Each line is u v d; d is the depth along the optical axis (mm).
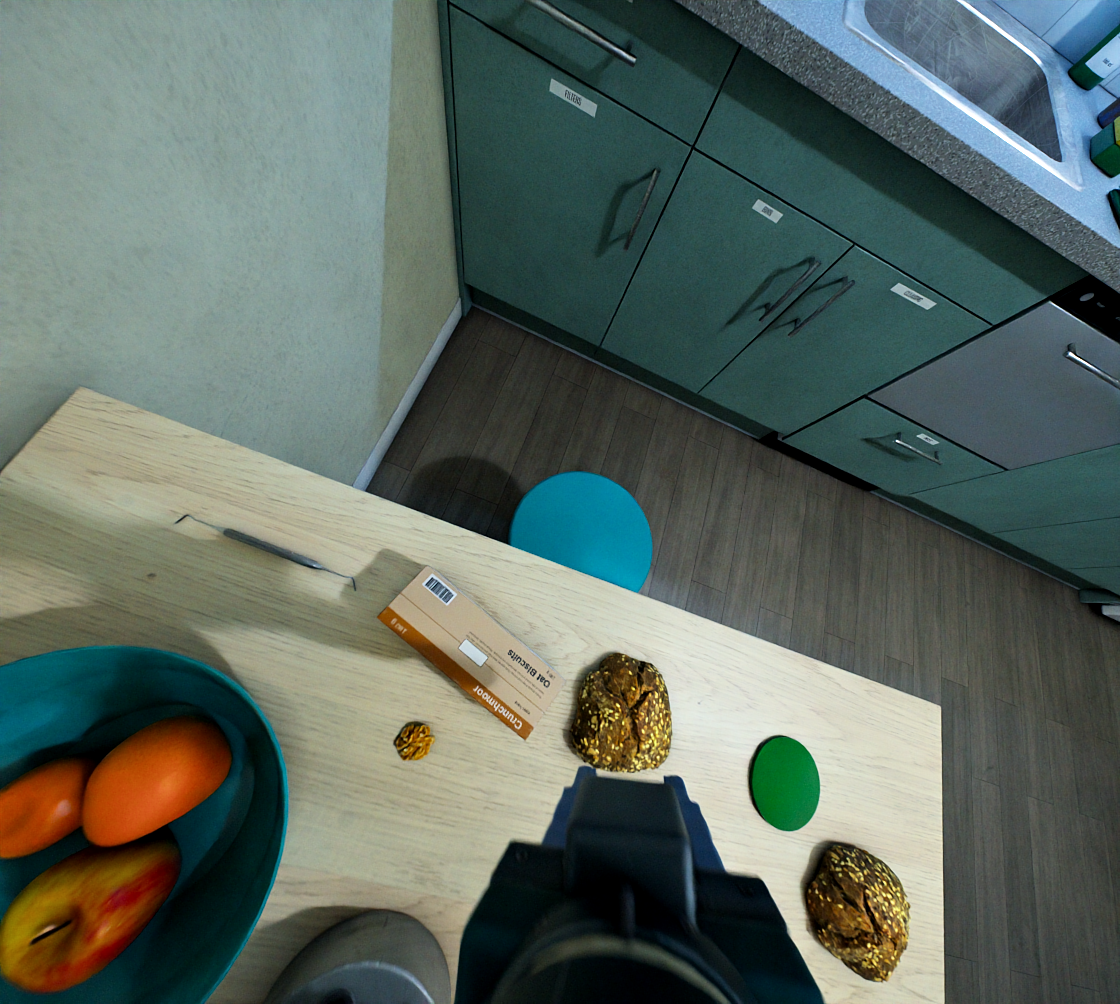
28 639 285
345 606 345
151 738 248
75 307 330
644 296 992
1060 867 1353
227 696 280
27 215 284
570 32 595
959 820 1294
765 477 1454
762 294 886
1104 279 636
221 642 315
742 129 635
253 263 476
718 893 97
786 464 1499
